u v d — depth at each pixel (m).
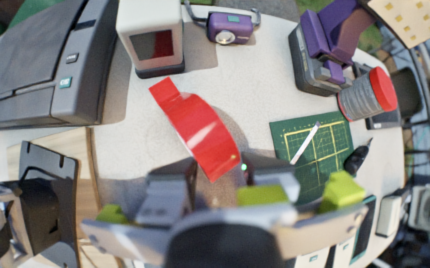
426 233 0.701
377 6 0.071
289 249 0.067
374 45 1.588
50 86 0.120
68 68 0.124
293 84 0.239
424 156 1.198
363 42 1.488
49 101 0.118
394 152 0.284
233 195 0.201
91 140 0.180
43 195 0.117
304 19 0.196
